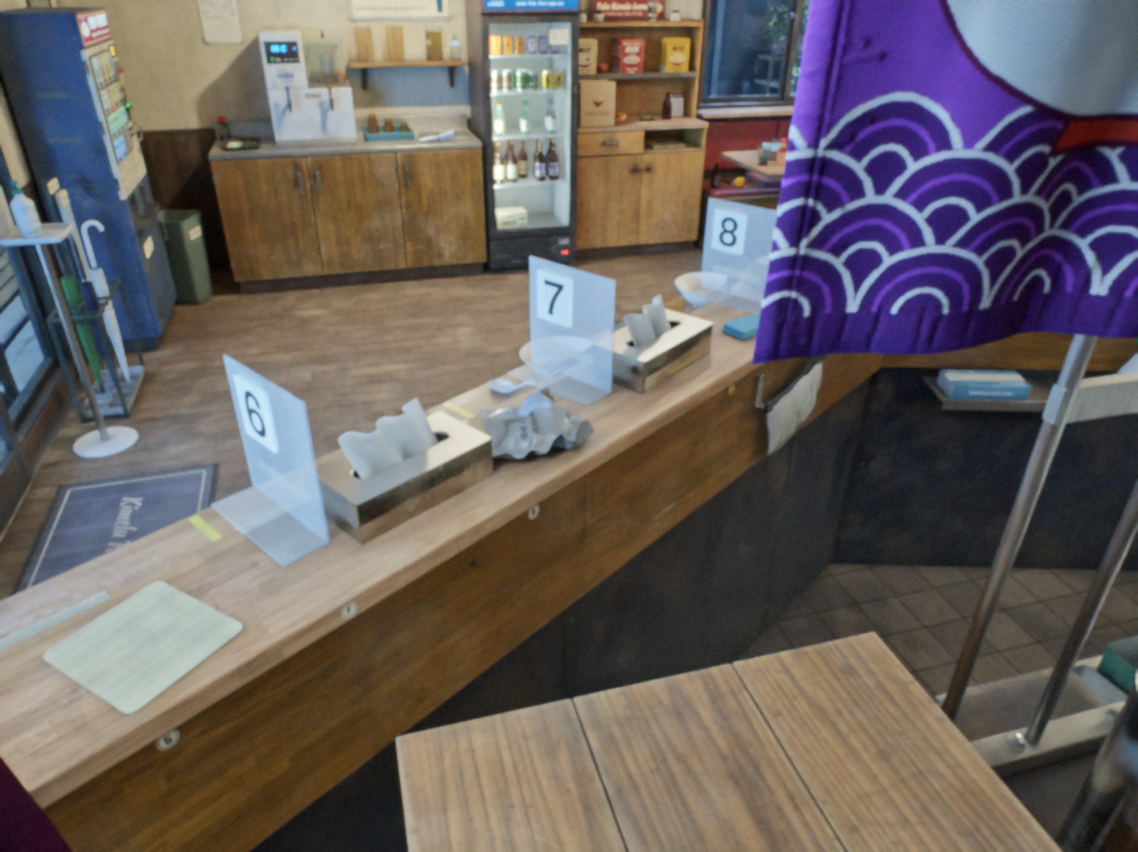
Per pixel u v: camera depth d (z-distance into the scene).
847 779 0.504
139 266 4.059
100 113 3.693
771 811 0.484
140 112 4.853
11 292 3.830
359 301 4.945
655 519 1.606
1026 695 0.768
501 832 0.471
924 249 0.358
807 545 2.523
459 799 0.489
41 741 0.826
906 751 0.522
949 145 0.334
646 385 1.514
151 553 1.403
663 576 1.799
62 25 3.494
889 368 2.402
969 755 0.520
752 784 0.500
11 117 3.619
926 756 0.519
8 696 0.876
